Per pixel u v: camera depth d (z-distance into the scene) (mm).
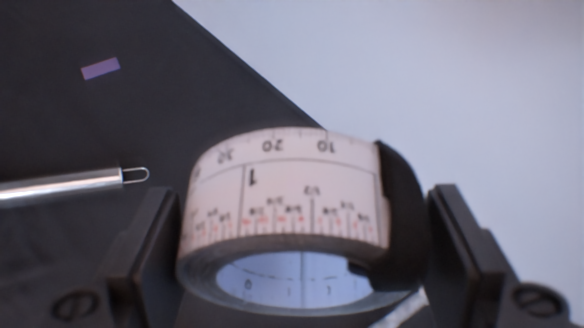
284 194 110
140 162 487
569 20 246
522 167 345
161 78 526
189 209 126
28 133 490
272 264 155
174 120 508
